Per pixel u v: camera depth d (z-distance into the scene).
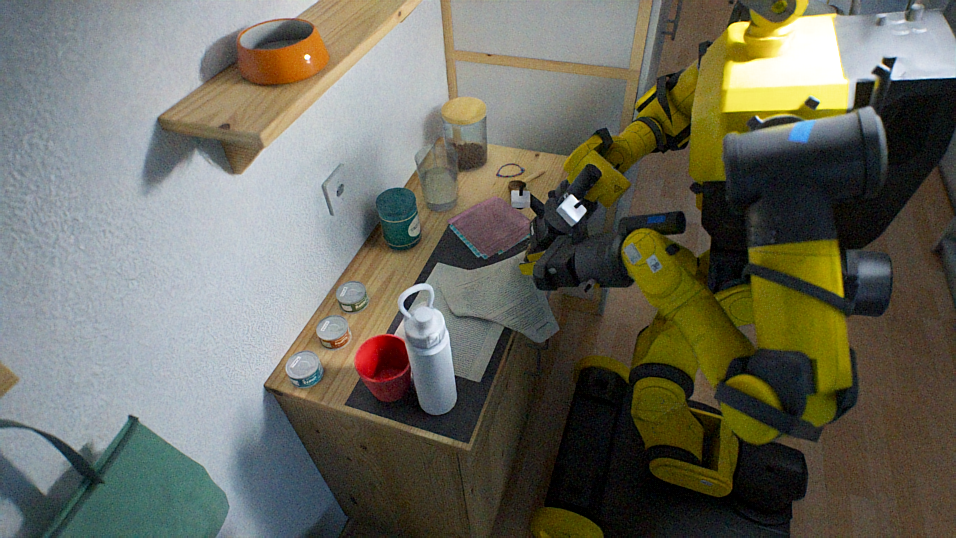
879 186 0.571
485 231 1.362
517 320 1.159
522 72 1.567
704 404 1.715
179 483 0.799
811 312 0.586
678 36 3.907
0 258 0.596
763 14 0.671
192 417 0.930
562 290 1.978
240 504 1.116
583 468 1.549
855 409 1.861
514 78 1.589
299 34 0.855
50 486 0.709
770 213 0.605
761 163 0.604
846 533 1.594
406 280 1.279
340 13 0.959
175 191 0.798
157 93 0.736
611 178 1.000
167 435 0.885
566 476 1.536
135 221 0.745
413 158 1.556
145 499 0.753
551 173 1.537
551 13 1.425
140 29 0.693
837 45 0.724
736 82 0.713
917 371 1.950
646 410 1.278
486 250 1.325
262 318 1.055
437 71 1.586
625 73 1.465
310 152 1.088
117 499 0.719
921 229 2.443
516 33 1.493
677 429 1.377
